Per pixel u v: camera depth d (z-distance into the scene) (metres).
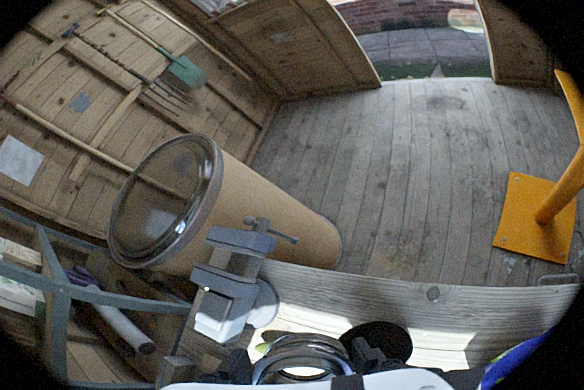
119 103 1.199
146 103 1.304
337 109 1.875
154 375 0.483
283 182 1.755
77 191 1.060
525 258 0.737
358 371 0.100
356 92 1.874
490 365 0.140
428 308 0.283
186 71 1.409
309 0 1.128
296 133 1.957
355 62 1.624
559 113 0.822
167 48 1.322
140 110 1.315
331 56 1.629
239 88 1.940
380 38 2.176
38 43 0.648
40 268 0.444
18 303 0.273
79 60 0.907
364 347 0.106
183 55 1.380
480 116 1.209
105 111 1.140
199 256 0.669
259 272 0.462
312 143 1.814
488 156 1.085
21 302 0.281
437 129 1.343
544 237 0.705
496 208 0.949
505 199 0.927
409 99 1.567
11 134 0.713
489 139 1.117
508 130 1.057
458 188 1.117
